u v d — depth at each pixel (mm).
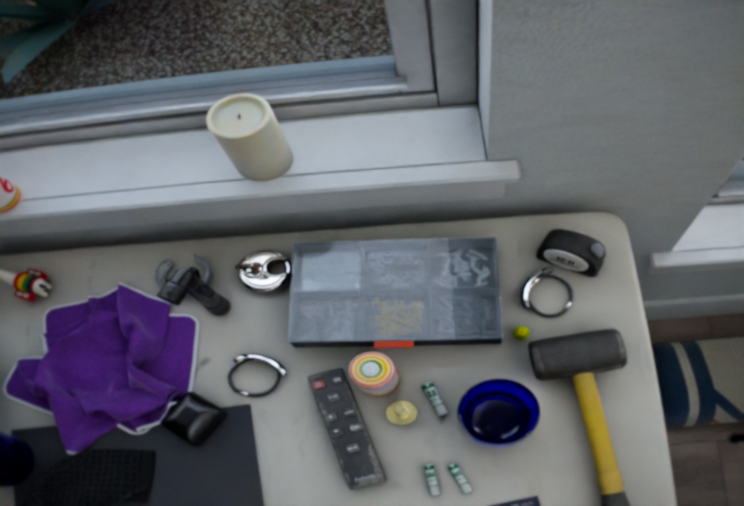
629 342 886
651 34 630
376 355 841
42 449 903
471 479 840
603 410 856
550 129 800
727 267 1271
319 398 879
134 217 960
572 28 622
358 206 956
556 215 968
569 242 877
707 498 1457
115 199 900
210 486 864
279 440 883
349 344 909
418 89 878
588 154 860
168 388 894
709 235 1214
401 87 842
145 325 946
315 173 887
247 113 800
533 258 946
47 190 918
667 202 1008
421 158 877
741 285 1434
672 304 1504
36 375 894
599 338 838
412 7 726
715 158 876
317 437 879
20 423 924
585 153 858
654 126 797
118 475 861
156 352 932
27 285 959
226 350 938
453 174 863
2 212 912
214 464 875
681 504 1459
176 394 895
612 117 776
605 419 826
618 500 785
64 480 860
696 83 710
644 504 804
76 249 1026
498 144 831
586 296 917
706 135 818
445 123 894
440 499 834
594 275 915
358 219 1031
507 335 907
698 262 1198
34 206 910
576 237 878
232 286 974
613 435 842
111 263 1008
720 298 1495
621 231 948
